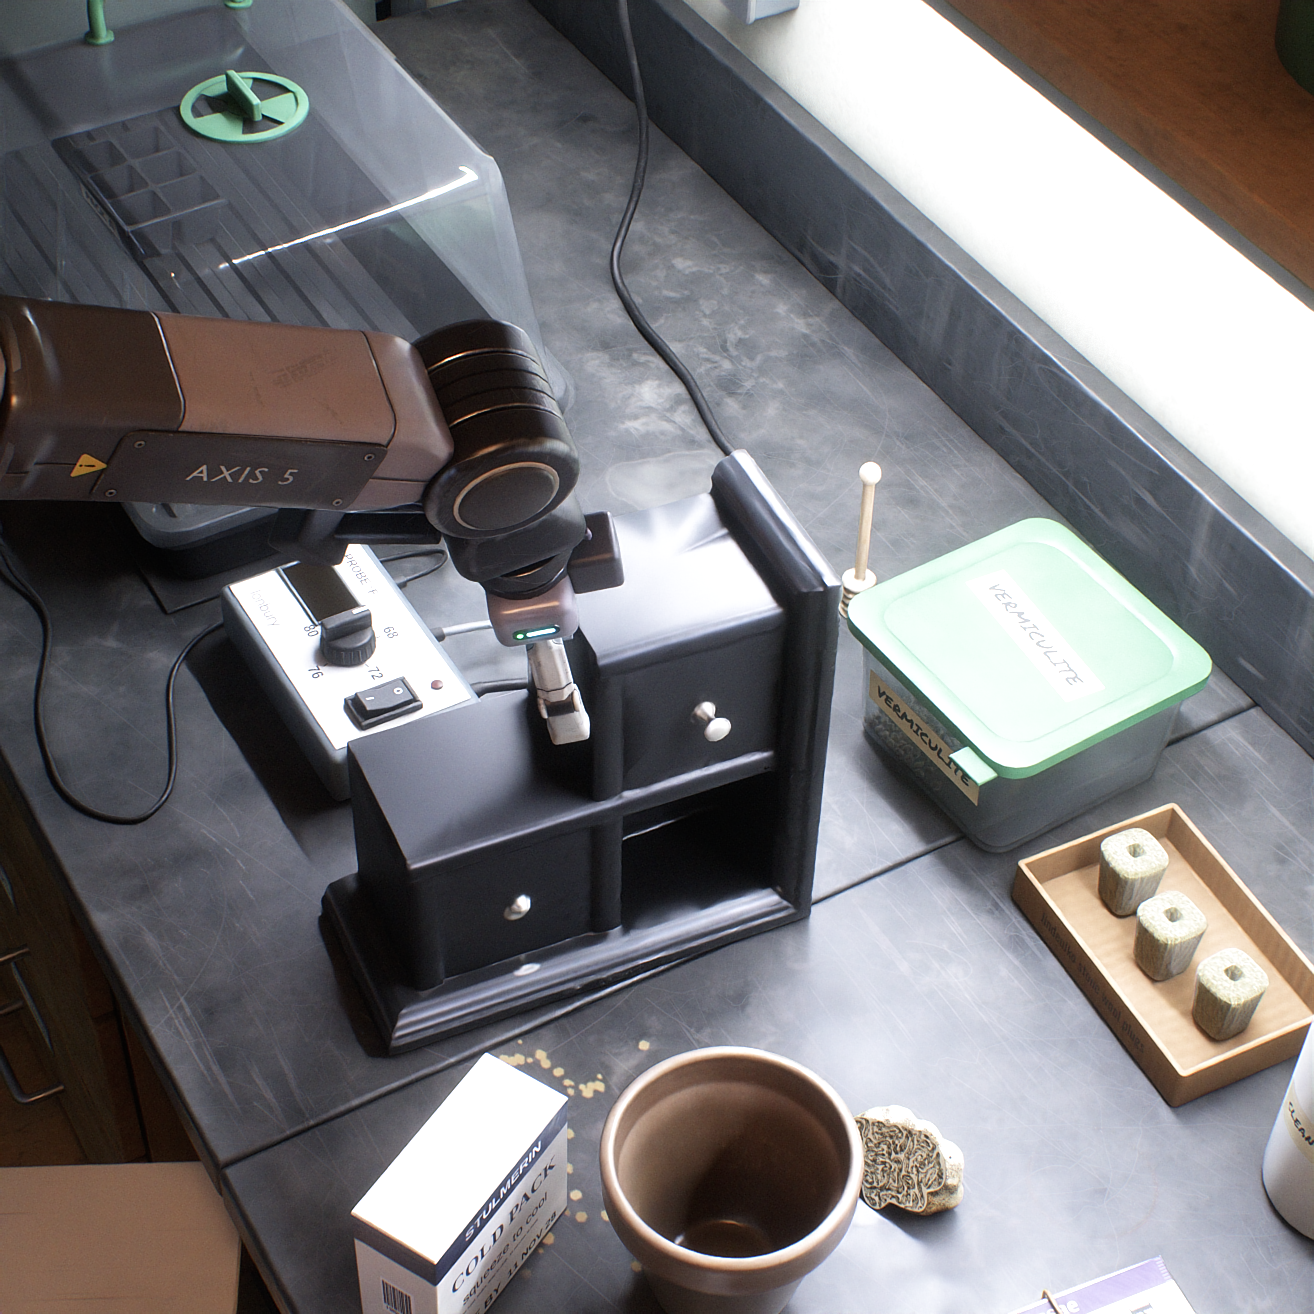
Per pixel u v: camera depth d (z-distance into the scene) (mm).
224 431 759
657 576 1115
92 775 1300
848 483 1494
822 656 1111
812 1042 1189
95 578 1411
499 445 817
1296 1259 1110
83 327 744
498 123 1775
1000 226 1469
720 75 1666
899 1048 1188
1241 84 950
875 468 1334
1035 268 1451
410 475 817
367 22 2195
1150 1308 1046
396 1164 1024
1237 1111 1168
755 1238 1100
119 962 1210
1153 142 934
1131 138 945
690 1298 1030
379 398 798
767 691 1142
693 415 1537
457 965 1180
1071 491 1458
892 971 1222
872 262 1572
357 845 1213
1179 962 1209
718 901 1225
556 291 1628
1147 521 1399
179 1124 1805
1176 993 1214
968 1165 1141
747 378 1566
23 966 1960
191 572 1397
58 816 1278
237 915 1234
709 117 1701
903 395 1559
